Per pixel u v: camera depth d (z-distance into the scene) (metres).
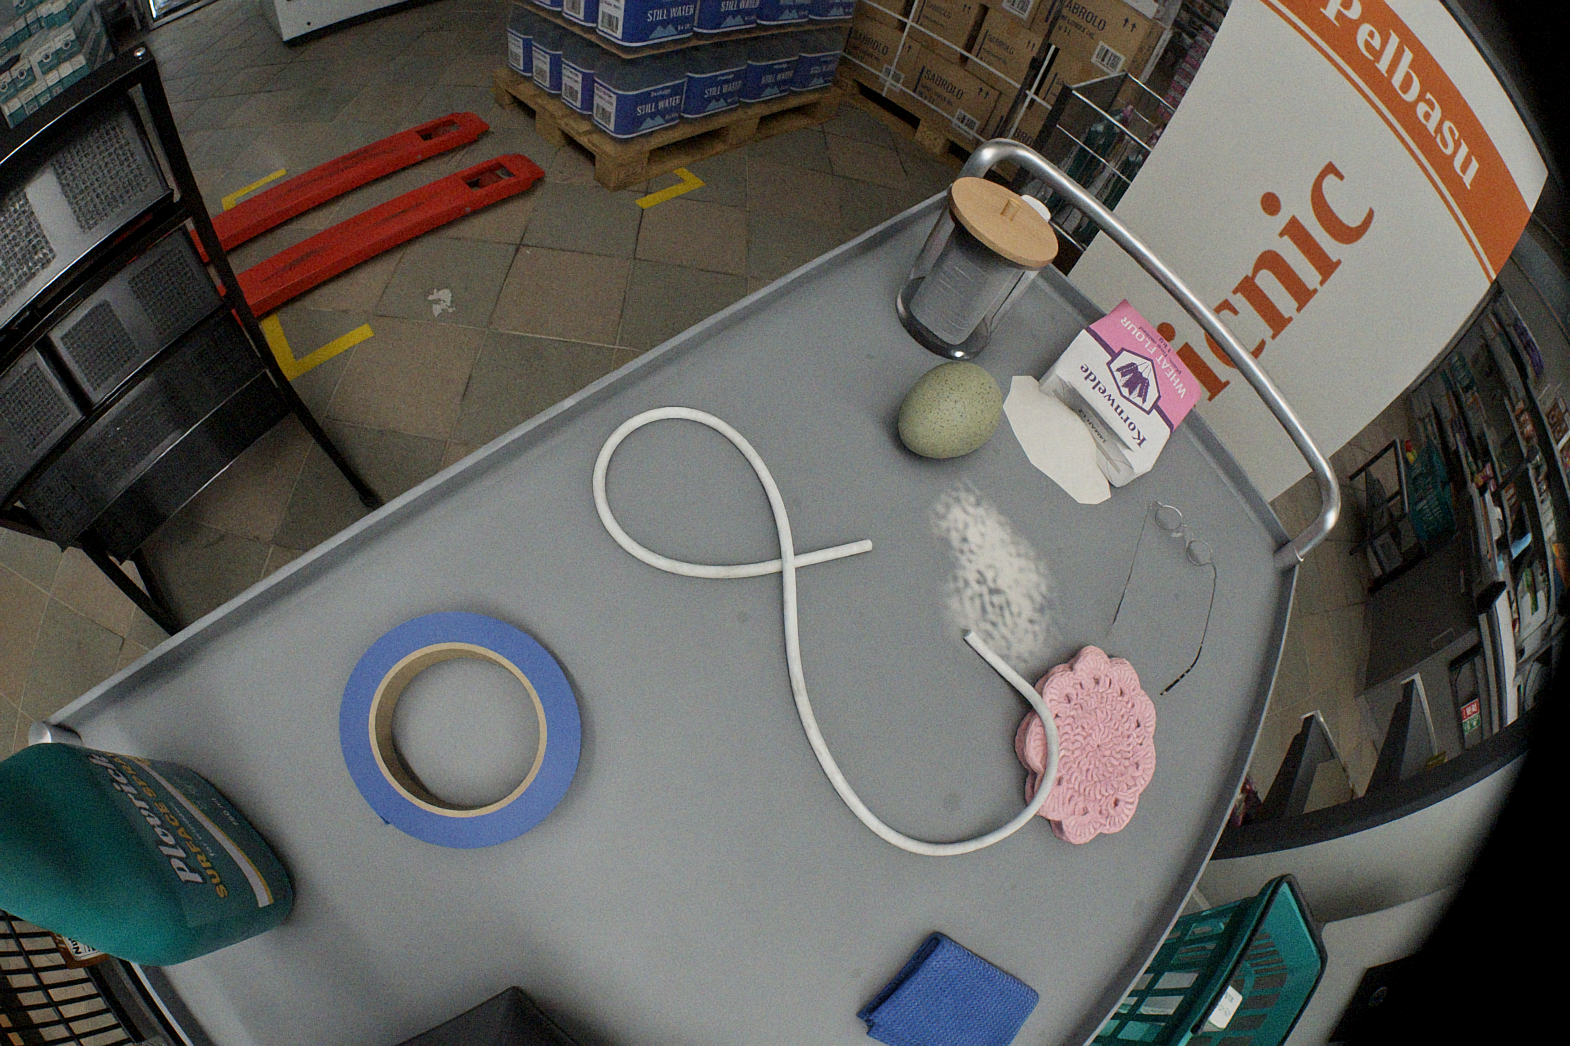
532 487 0.328
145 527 0.862
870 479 0.350
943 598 0.309
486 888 0.209
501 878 0.213
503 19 2.696
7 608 0.861
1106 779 0.229
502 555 0.304
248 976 0.151
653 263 1.673
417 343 1.443
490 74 2.289
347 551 0.285
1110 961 0.167
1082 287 0.563
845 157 2.139
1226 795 0.210
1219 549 0.338
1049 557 0.328
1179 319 0.469
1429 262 0.160
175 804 0.161
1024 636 0.297
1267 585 0.319
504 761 0.246
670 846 0.229
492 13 2.750
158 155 1.914
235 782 0.214
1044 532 0.338
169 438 0.749
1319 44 0.189
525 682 0.246
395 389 1.362
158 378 0.719
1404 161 0.153
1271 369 0.384
